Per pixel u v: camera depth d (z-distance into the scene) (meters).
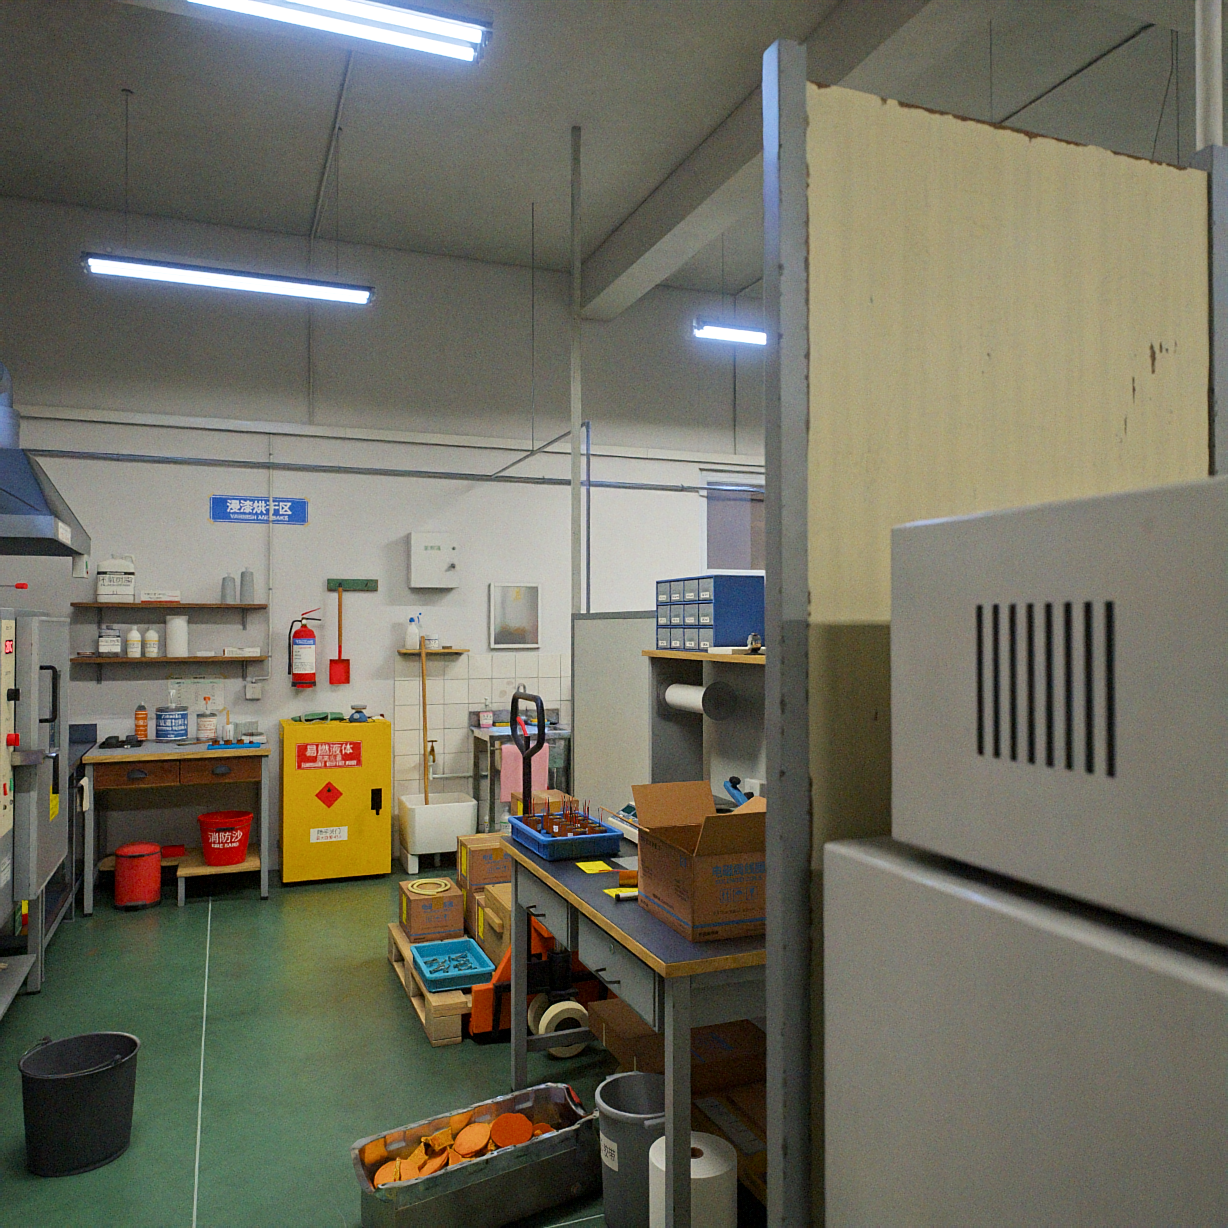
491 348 6.399
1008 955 0.658
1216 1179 0.521
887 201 0.958
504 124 4.658
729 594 2.905
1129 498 0.596
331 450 6.023
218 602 5.776
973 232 0.996
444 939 4.092
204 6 2.518
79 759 4.850
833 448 0.931
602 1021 2.985
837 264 0.936
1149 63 4.164
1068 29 3.925
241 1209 2.446
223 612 5.785
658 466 6.817
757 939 2.078
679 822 2.381
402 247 6.166
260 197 5.448
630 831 2.986
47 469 5.468
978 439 0.994
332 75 4.244
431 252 6.248
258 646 5.853
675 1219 1.965
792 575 0.906
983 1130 0.679
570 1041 3.114
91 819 4.920
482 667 6.337
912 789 0.781
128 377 5.623
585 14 3.823
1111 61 4.148
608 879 2.572
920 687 0.773
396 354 6.176
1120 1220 0.576
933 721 0.759
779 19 3.856
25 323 5.441
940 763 0.751
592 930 2.387
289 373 5.941
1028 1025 0.642
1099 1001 0.590
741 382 7.065
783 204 0.909
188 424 5.696
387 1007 3.737
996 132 1.009
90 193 5.399
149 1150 2.722
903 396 0.961
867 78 3.729
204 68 4.192
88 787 4.918
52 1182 2.567
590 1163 2.508
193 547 5.732
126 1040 2.840
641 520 6.764
